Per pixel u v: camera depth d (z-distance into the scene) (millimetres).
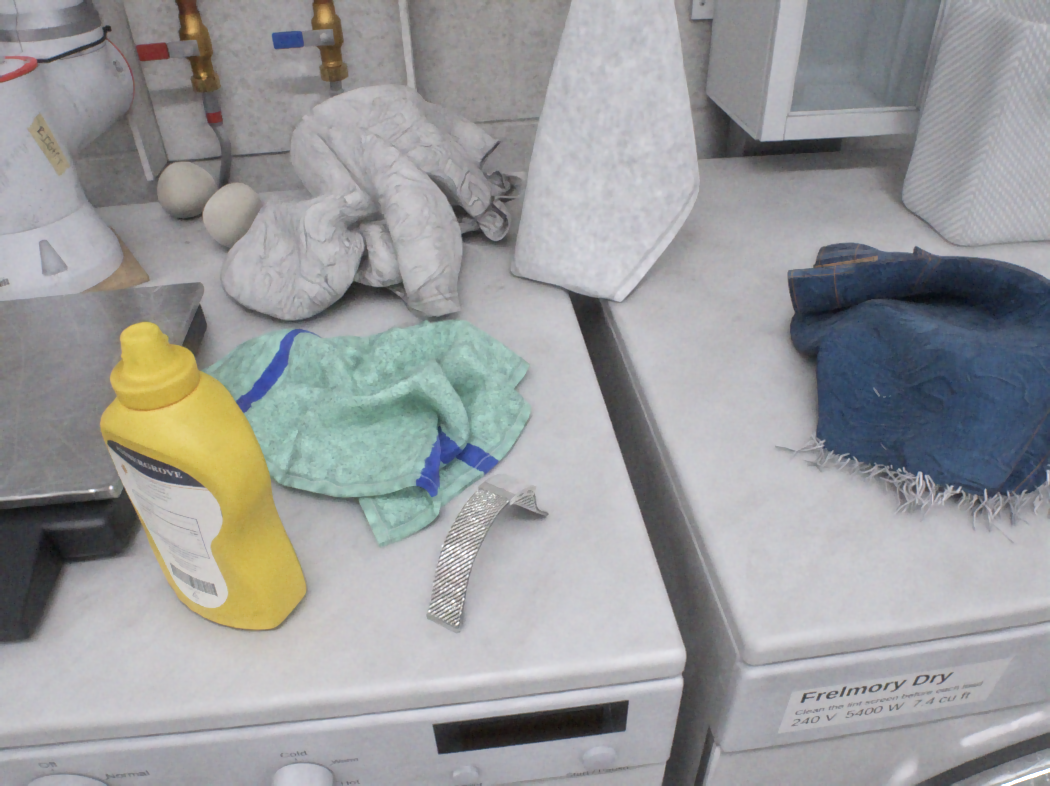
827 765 550
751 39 894
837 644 444
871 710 494
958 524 502
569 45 659
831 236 841
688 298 743
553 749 475
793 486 537
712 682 514
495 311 735
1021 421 495
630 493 538
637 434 676
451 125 850
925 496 524
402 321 726
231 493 385
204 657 440
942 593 459
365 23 966
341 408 550
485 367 586
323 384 631
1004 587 460
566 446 578
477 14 980
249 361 654
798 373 642
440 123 833
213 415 382
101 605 471
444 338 641
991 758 605
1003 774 569
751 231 855
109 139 1017
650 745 486
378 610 464
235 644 447
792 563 482
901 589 463
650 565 486
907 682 478
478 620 457
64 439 516
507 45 1008
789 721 488
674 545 583
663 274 783
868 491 530
